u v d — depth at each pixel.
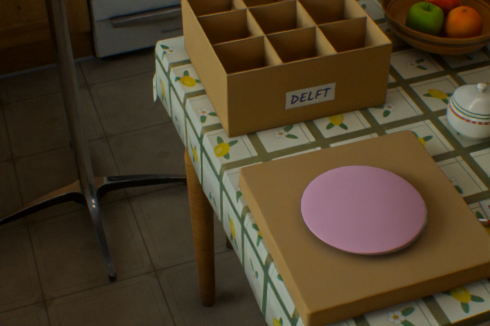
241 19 1.452
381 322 1.067
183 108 1.612
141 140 2.553
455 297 1.096
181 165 2.460
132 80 2.801
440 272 1.084
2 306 2.055
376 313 1.078
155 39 2.855
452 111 1.325
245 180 1.230
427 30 1.526
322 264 1.099
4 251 2.200
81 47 2.869
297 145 1.346
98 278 2.124
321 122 1.390
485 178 1.280
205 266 1.937
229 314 2.030
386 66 1.371
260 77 1.302
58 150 2.523
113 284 2.108
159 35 2.851
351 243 1.106
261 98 1.330
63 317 2.027
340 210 1.155
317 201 1.169
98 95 2.738
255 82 1.305
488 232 1.187
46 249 2.205
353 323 1.067
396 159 1.261
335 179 1.204
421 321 1.066
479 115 1.296
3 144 2.549
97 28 2.746
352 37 1.434
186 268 2.148
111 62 2.888
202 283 1.983
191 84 1.480
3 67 2.807
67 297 2.076
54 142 2.553
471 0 1.624
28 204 2.239
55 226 2.271
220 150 1.338
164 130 2.589
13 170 2.454
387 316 1.074
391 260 1.102
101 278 2.124
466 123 1.308
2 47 2.686
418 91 1.454
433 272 1.085
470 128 1.309
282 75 1.313
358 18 1.412
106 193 2.371
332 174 1.212
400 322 1.066
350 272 1.088
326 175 1.211
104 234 2.152
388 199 1.170
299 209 1.180
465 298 1.094
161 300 2.066
